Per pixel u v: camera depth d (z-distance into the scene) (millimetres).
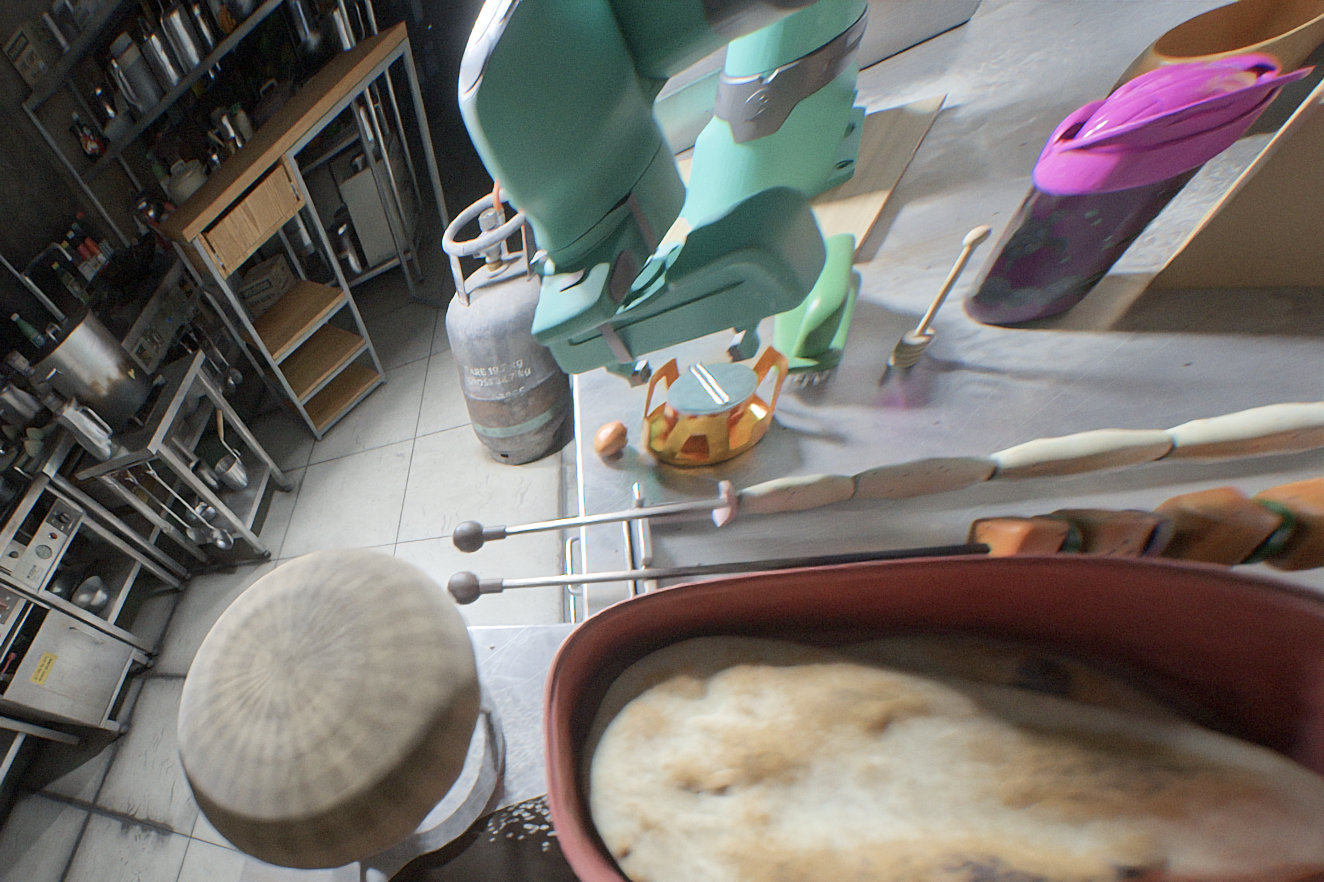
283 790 203
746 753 235
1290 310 313
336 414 2257
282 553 2013
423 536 1670
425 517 1710
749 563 342
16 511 1525
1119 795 178
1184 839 171
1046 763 190
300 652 232
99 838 1711
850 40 440
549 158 284
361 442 2133
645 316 379
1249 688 182
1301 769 169
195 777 236
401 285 2700
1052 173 322
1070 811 183
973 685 215
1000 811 193
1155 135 285
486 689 345
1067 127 314
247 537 1918
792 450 424
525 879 282
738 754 237
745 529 407
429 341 2270
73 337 1353
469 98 282
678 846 237
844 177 518
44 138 2342
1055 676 209
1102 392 339
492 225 1101
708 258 310
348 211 2553
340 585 244
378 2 3580
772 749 231
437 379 2088
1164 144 285
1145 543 254
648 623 288
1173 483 298
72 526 1735
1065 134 318
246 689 238
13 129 2212
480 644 372
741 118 496
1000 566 207
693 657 273
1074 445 280
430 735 194
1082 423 336
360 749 196
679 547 426
